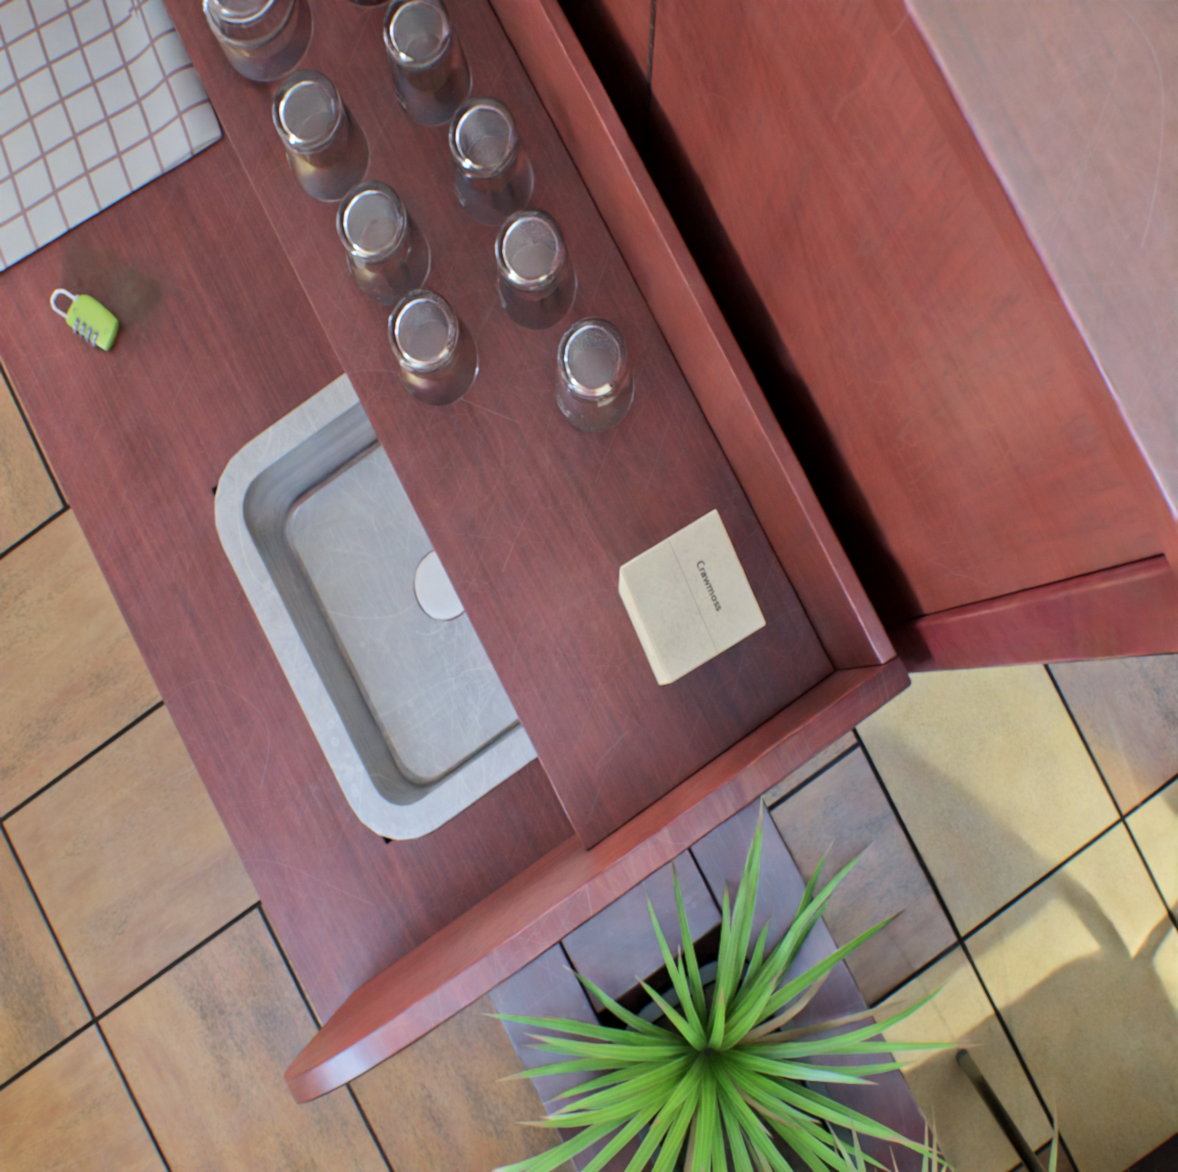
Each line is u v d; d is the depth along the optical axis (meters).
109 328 1.486
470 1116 2.348
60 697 2.381
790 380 1.038
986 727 2.379
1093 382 0.469
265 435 1.494
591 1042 1.507
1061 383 0.571
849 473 1.003
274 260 1.505
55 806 2.372
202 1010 2.356
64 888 2.365
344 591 1.646
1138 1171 1.784
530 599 1.193
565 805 1.185
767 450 1.008
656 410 1.201
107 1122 2.346
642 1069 1.429
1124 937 2.362
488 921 1.192
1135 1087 2.349
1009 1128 2.171
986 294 0.602
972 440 0.712
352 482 1.652
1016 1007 2.356
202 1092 2.349
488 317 1.205
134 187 1.504
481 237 1.208
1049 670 2.385
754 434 1.026
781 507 1.065
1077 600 0.649
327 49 1.216
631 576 0.984
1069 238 0.462
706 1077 1.462
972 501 0.761
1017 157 0.463
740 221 0.950
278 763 1.479
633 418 1.200
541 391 1.202
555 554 1.195
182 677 1.484
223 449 1.495
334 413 1.495
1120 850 2.369
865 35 0.589
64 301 1.503
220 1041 2.353
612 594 1.193
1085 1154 2.344
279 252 1.505
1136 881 2.366
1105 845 2.369
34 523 2.395
